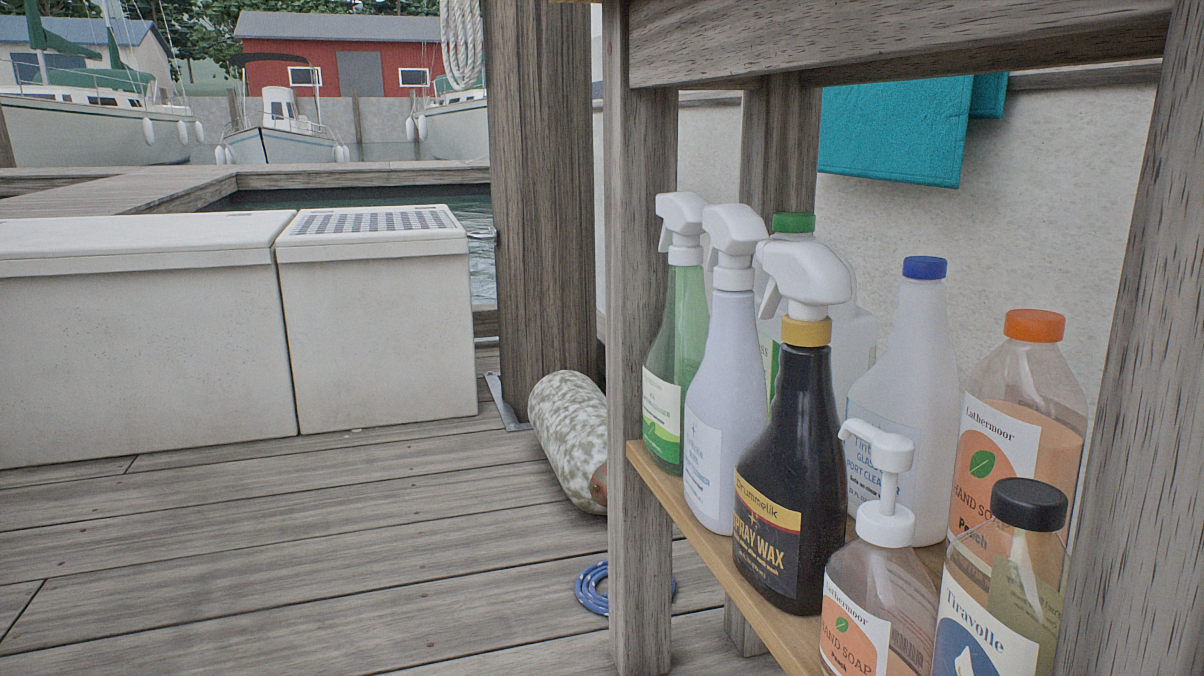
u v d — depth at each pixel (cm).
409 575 119.9
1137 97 93.7
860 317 72.4
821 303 50.3
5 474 157.5
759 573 58.0
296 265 163.4
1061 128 104.1
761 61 50.0
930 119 116.5
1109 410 26.6
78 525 137.1
